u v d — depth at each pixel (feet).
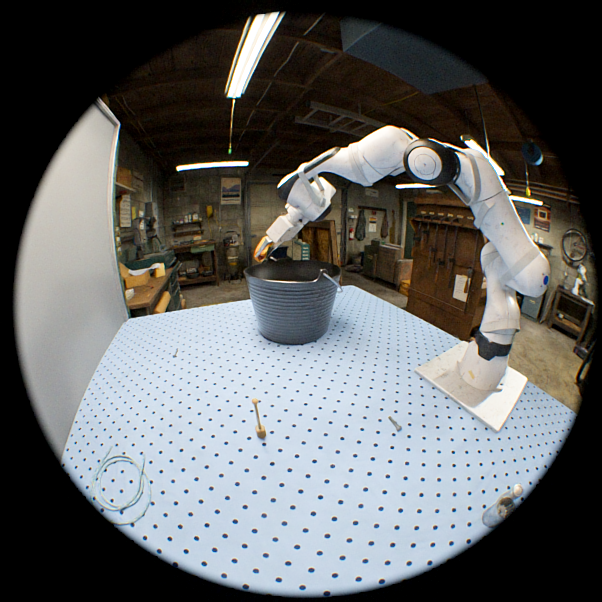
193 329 2.634
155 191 9.516
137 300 3.542
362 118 5.356
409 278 12.953
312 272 2.935
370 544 0.560
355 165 1.484
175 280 7.393
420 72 1.716
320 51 2.665
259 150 10.928
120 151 4.161
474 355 1.564
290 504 0.828
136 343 2.205
